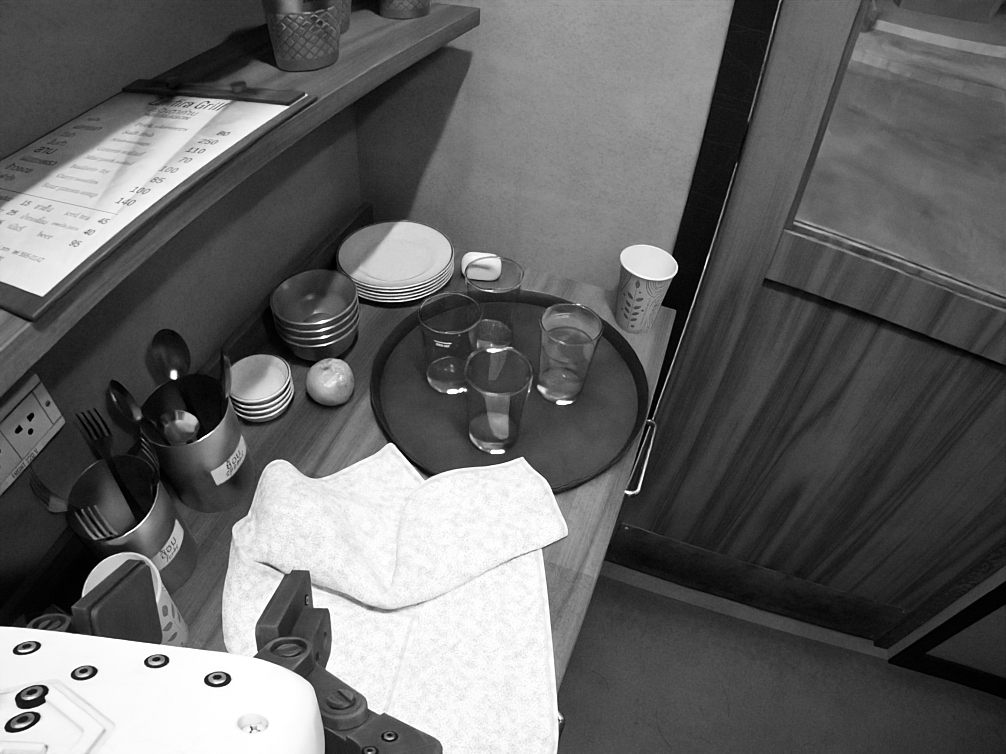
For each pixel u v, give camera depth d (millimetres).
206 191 396
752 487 1255
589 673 1433
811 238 838
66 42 434
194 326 743
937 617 1276
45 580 548
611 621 1527
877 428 1025
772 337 992
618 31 704
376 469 718
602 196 882
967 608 1169
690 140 772
